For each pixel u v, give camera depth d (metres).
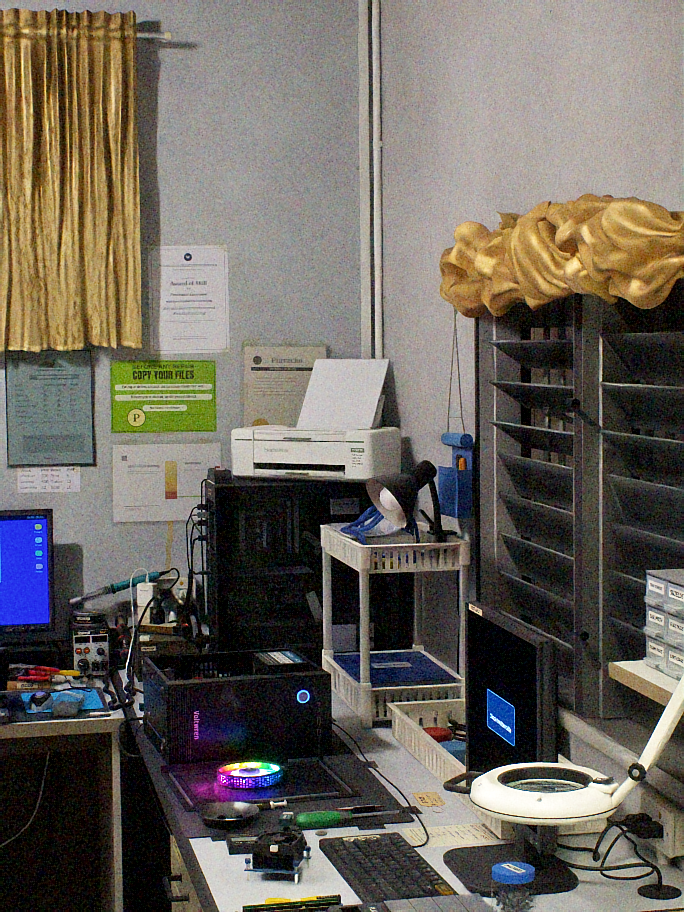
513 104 3.249
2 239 4.107
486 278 3.053
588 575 2.950
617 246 2.421
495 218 3.380
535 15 3.109
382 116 4.293
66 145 4.129
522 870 2.365
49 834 4.210
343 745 3.335
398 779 3.086
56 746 3.724
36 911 4.215
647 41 2.597
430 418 3.909
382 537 3.610
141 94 4.214
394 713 3.381
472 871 2.507
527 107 3.168
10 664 4.046
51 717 3.700
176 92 4.232
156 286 4.253
